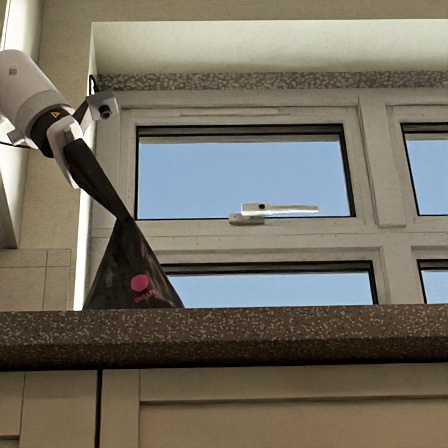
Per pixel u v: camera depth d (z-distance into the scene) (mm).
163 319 1050
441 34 2314
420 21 2283
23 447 1005
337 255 2154
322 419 1039
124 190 2243
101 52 2318
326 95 2413
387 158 2277
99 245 2134
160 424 1032
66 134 1321
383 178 2241
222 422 1034
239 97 2402
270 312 1058
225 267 2177
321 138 2427
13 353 1039
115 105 1415
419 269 2145
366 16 2280
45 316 1049
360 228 2174
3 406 1032
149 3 2292
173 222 2193
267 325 1048
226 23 2268
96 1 2292
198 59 2345
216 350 1049
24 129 1379
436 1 2315
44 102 1377
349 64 2373
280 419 1038
